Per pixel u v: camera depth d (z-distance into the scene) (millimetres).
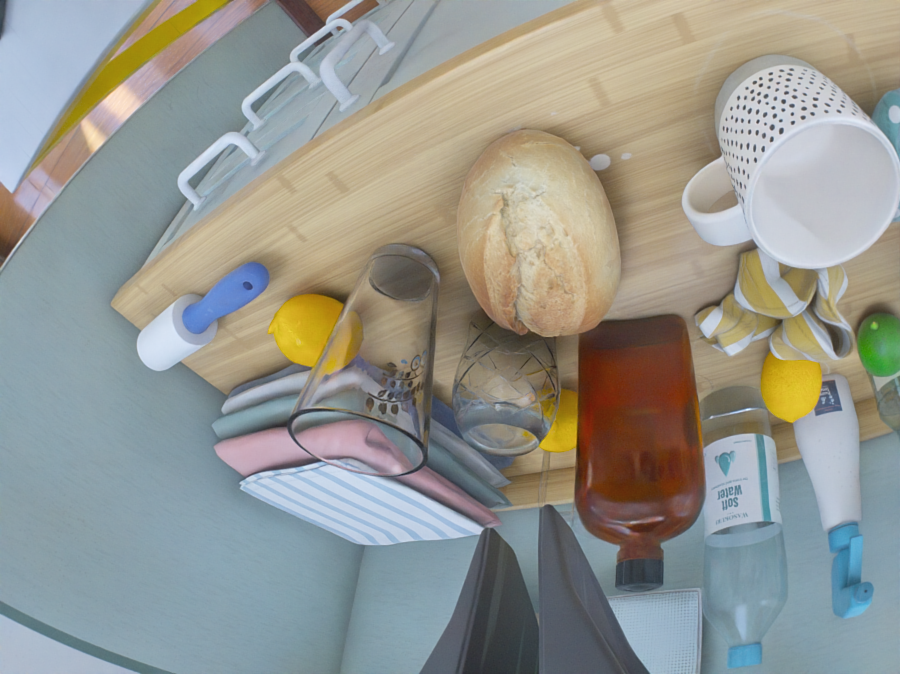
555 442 463
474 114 298
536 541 628
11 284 410
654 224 342
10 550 340
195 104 682
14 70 239
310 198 366
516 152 276
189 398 591
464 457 563
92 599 401
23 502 371
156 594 471
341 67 599
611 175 317
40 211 1556
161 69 1096
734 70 241
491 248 287
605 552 568
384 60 447
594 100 278
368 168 340
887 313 338
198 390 605
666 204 327
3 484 357
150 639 440
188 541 531
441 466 530
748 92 215
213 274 447
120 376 515
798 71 199
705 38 231
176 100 651
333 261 416
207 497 574
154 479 519
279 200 371
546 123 296
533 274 288
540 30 249
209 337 471
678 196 320
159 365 495
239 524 601
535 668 112
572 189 270
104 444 476
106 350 506
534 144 274
